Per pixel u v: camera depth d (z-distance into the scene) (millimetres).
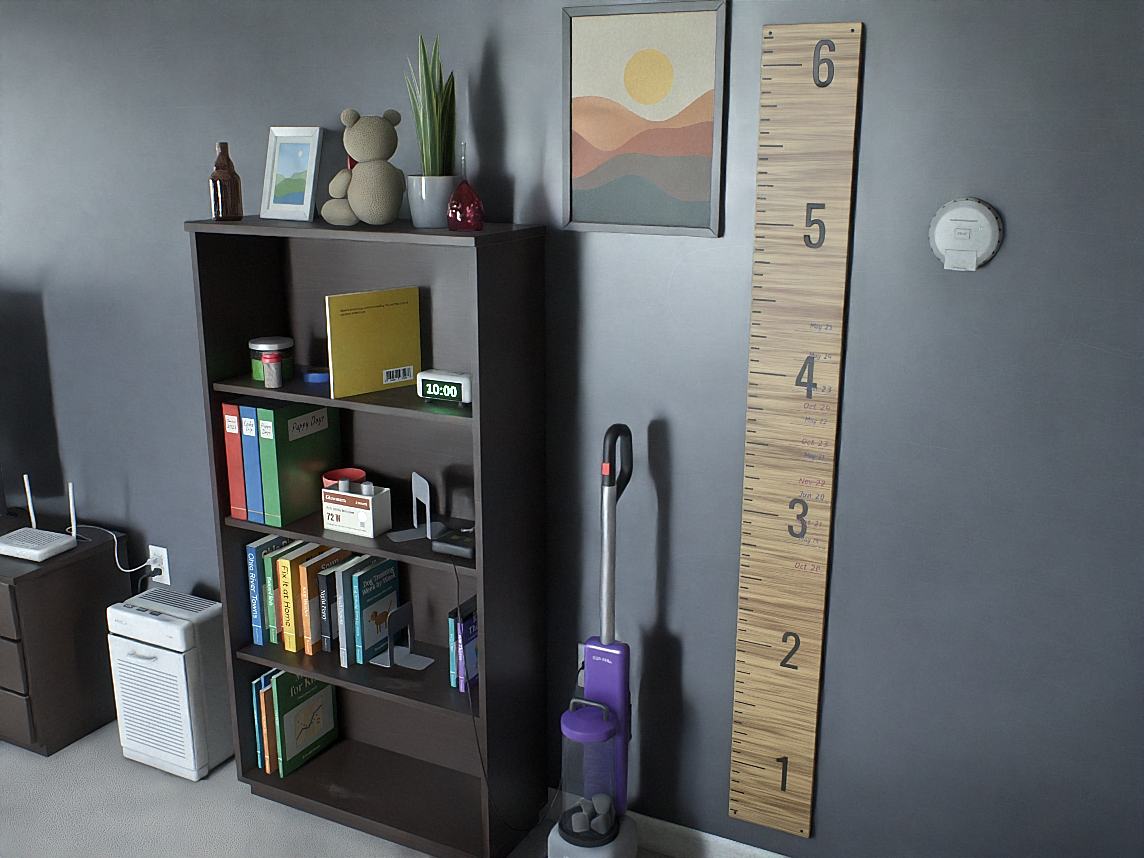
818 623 2385
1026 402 2106
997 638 2236
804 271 2221
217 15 2754
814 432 2290
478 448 2332
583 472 2584
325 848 2739
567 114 2372
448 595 2826
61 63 3033
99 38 2949
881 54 2078
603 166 2370
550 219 2470
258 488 2687
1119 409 2035
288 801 2903
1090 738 2198
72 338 3270
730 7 2184
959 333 2132
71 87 3036
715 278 2329
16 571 2984
